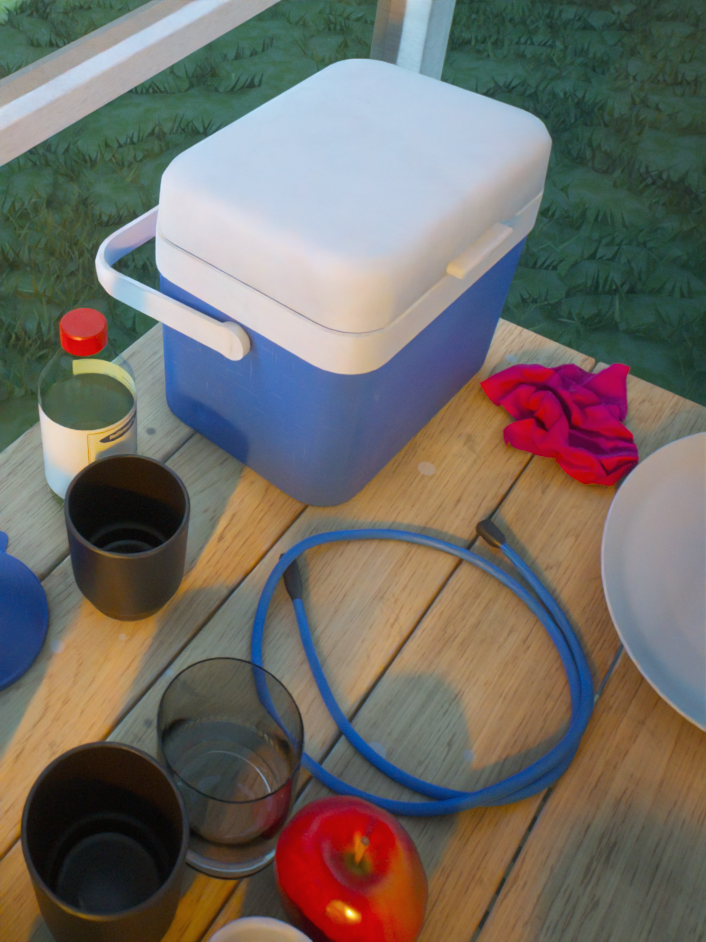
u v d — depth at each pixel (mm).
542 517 744
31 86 947
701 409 822
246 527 748
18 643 661
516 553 709
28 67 979
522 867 558
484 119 748
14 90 942
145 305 761
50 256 2456
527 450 792
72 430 702
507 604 688
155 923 493
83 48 1007
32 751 621
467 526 740
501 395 838
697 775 593
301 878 504
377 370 669
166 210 716
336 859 507
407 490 769
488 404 836
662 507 732
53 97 928
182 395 812
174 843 531
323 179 693
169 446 815
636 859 558
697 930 530
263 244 655
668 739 610
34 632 672
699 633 658
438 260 660
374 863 506
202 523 753
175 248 723
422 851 566
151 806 549
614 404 826
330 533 726
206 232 691
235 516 757
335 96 786
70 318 691
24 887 561
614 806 581
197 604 698
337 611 689
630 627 648
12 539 749
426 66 1573
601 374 843
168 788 521
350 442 709
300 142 734
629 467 760
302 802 590
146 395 862
